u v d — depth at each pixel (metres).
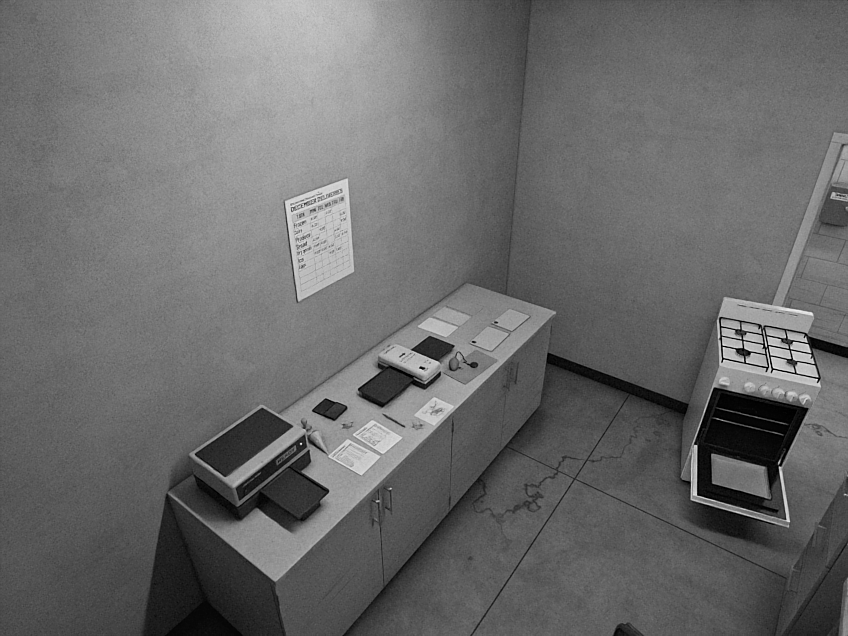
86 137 1.672
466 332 3.425
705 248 3.522
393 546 2.765
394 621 2.778
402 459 2.516
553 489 3.506
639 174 3.577
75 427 1.931
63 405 1.872
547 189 4.012
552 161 3.898
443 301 3.758
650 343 4.035
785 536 3.177
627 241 3.816
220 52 1.939
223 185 2.121
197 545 2.413
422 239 3.362
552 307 4.417
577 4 3.364
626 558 3.074
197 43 1.861
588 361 4.427
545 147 3.885
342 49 2.388
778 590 2.889
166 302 2.077
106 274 1.857
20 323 1.681
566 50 3.520
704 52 3.073
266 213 2.334
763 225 3.264
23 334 1.698
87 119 1.658
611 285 4.028
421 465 2.734
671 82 3.239
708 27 3.011
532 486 3.529
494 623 2.765
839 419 4.034
